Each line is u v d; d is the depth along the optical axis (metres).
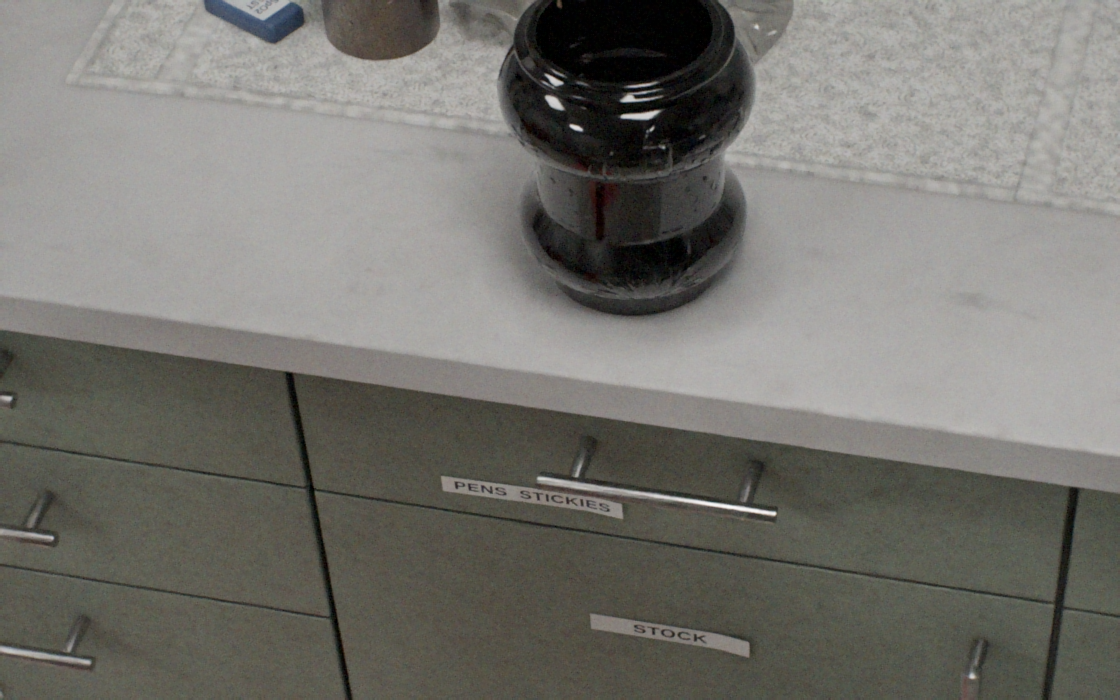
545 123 1.662
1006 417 1.720
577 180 1.701
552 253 1.750
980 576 1.856
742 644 1.966
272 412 1.894
